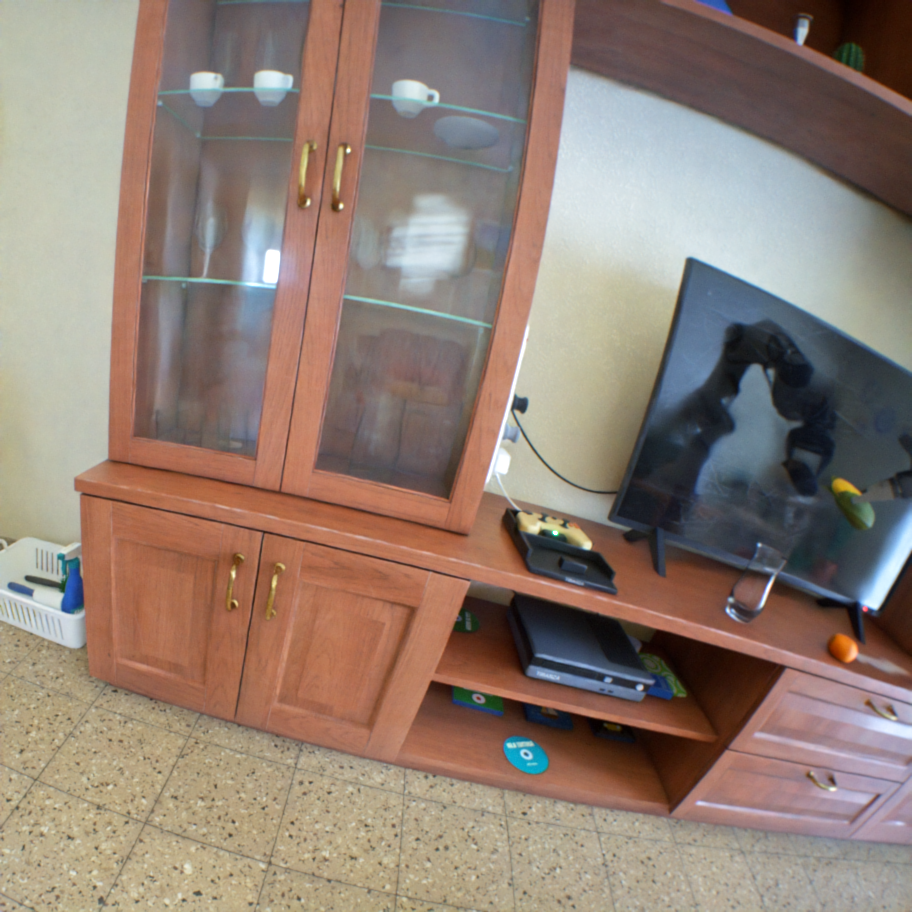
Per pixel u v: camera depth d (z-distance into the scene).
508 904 0.787
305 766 1.080
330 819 0.961
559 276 0.882
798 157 0.511
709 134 0.585
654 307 0.830
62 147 1.031
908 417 0.513
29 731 1.077
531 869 0.852
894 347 0.580
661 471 0.814
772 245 0.640
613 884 0.801
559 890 0.804
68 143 1.023
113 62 0.887
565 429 1.036
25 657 1.291
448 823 0.958
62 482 1.532
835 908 0.614
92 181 1.064
